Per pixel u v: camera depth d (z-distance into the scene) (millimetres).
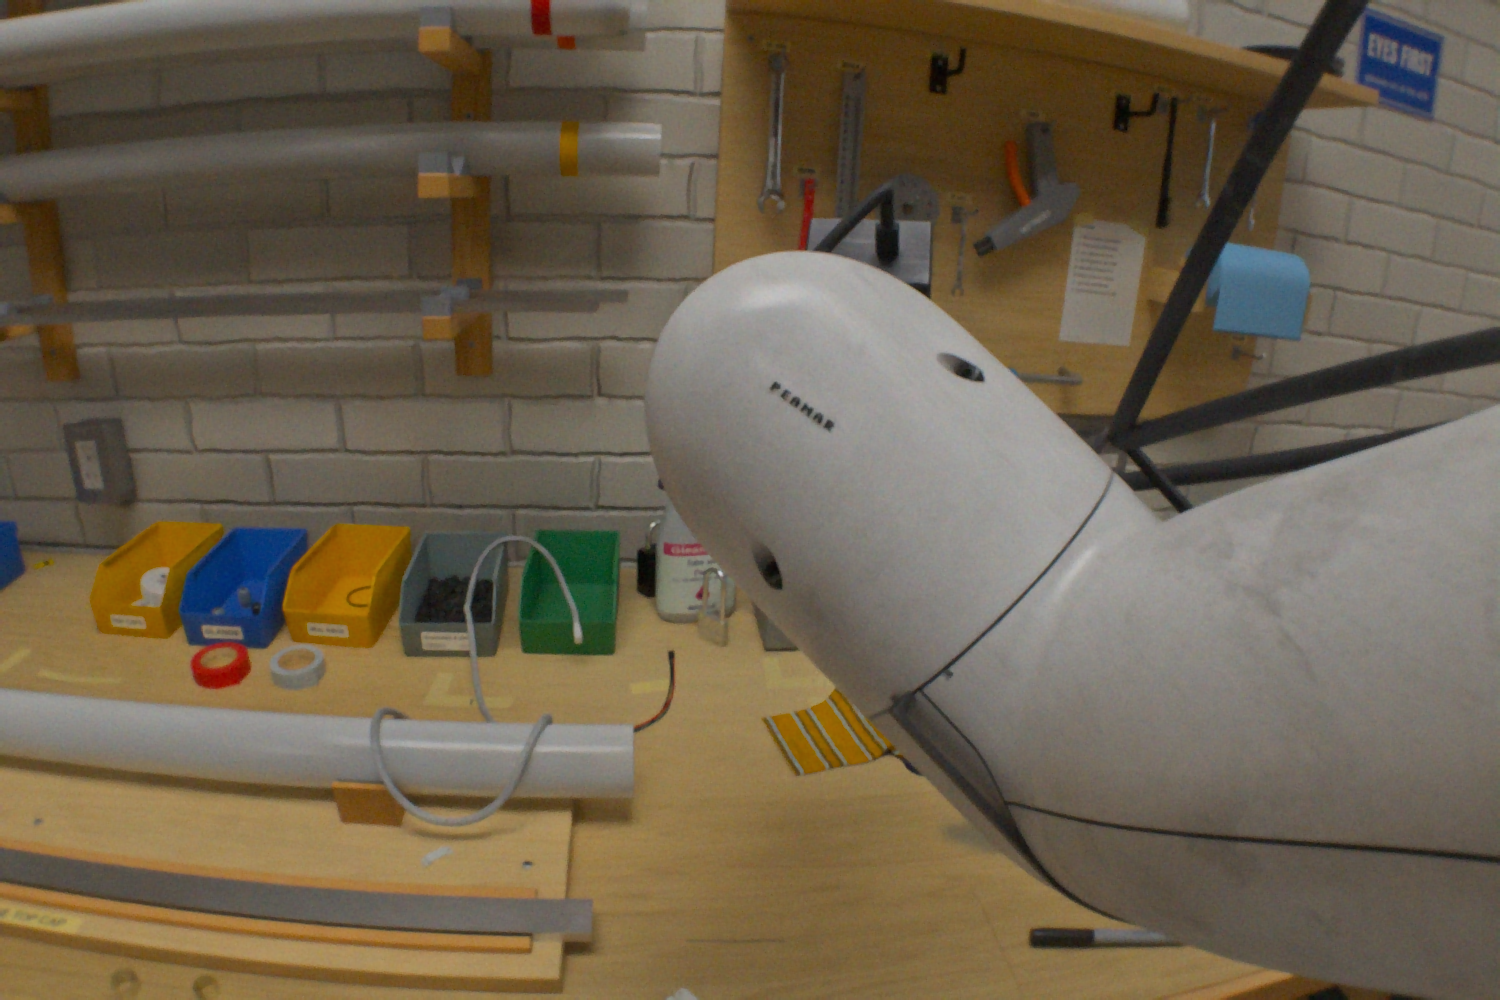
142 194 823
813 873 566
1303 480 117
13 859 441
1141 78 879
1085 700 143
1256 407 164
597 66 841
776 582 205
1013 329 983
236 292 882
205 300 806
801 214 908
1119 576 154
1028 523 181
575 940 475
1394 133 946
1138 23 717
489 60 808
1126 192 931
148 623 777
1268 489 126
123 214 827
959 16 748
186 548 919
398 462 982
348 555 953
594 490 1023
